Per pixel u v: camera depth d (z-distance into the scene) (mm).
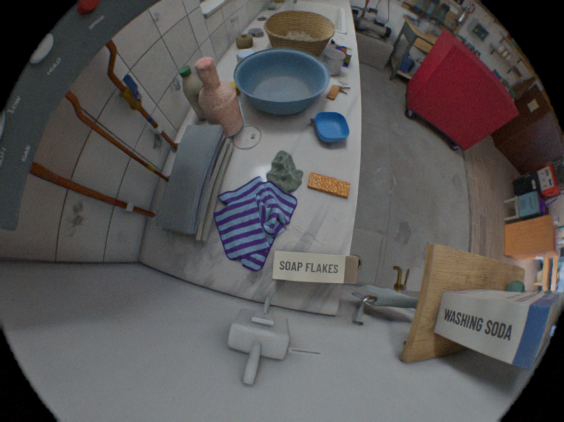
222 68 601
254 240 479
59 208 190
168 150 528
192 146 422
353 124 548
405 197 1417
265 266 479
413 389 129
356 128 545
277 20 552
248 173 520
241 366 178
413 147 1501
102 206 313
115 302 205
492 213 1391
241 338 211
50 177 133
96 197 270
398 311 574
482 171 1484
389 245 1353
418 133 1533
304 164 523
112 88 231
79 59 52
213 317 303
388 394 131
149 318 213
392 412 98
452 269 220
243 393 130
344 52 532
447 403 79
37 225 136
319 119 529
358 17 1165
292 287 470
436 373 150
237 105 444
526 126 724
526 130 755
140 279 354
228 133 512
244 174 519
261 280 474
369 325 403
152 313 232
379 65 1629
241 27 628
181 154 419
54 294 115
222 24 483
